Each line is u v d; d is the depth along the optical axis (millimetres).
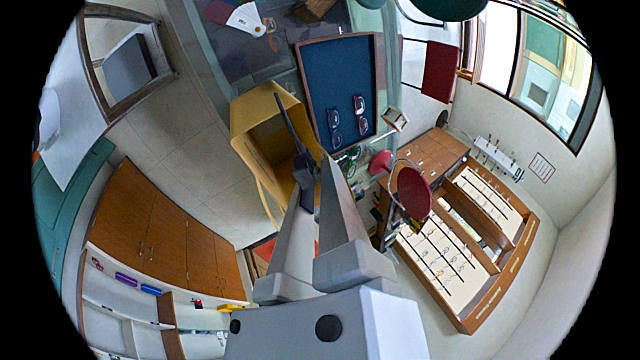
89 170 374
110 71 314
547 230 971
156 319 500
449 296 1177
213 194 1433
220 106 327
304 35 461
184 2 146
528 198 1431
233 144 213
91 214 381
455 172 2114
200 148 1133
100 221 357
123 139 702
